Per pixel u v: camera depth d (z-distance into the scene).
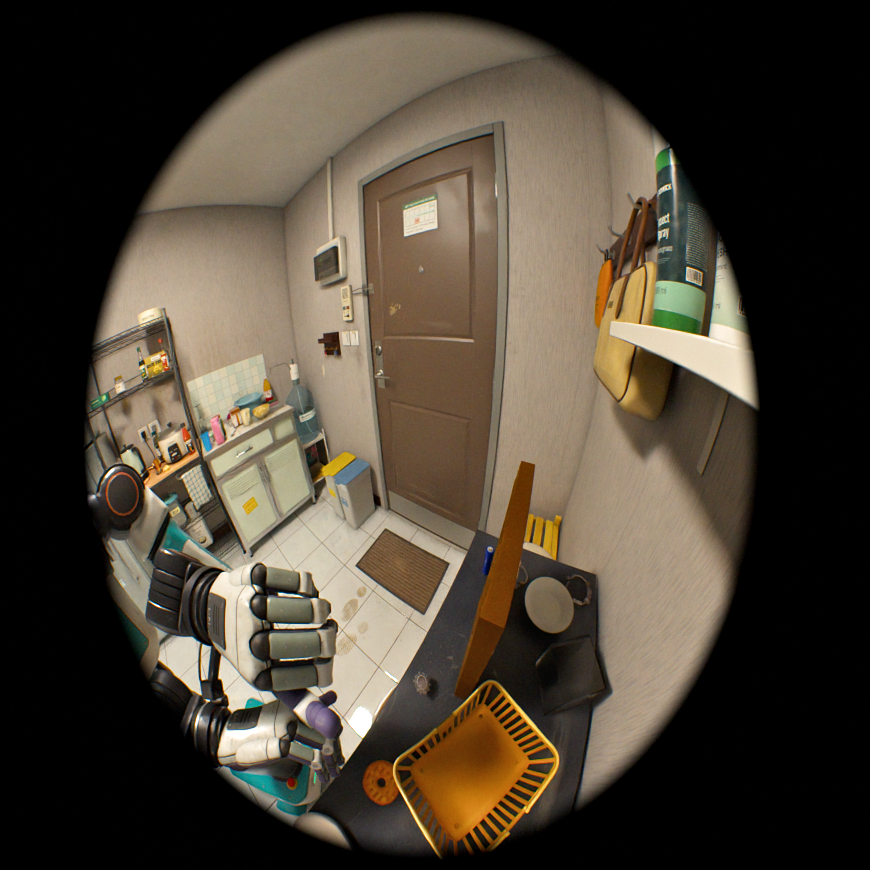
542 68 0.335
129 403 0.720
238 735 0.095
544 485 1.021
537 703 0.222
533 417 0.954
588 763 0.129
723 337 0.063
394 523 1.765
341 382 1.685
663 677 0.099
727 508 0.086
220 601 0.111
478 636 0.152
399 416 1.443
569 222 0.590
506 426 1.049
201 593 0.116
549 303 0.754
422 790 0.144
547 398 0.889
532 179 0.595
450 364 1.116
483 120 0.570
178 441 0.949
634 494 0.316
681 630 0.104
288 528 1.681
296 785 0.329
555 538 0.924
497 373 0.980
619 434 0.450
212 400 1.336
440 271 0.968
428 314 1.087
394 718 0.230
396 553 1.523
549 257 0.688
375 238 1.088
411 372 1.272
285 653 0.100
